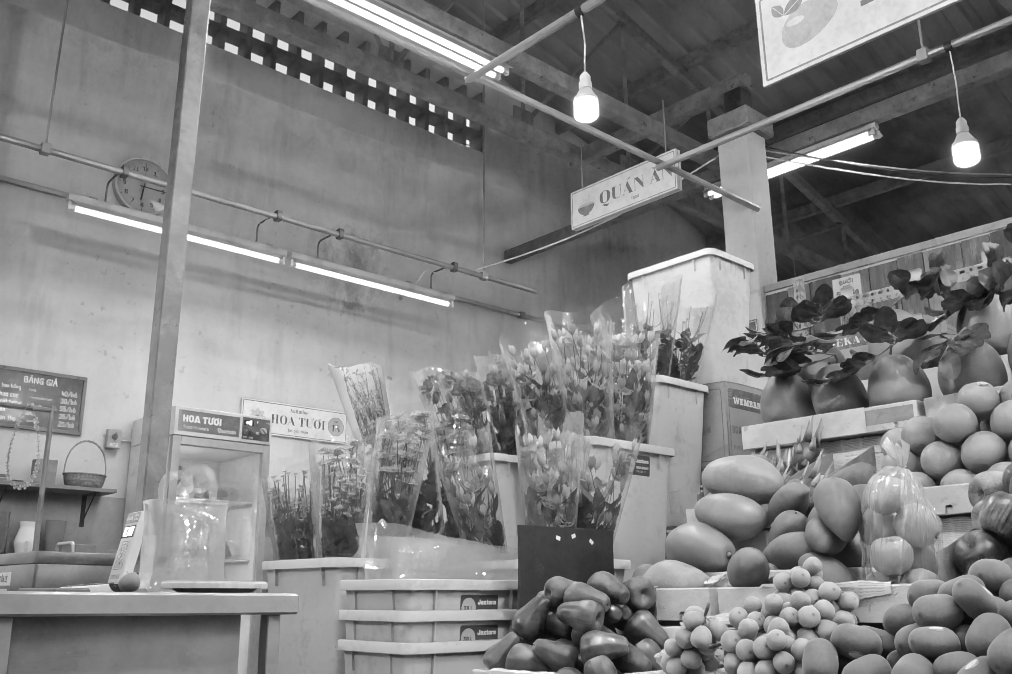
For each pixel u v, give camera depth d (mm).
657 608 1959
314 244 6617
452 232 7538
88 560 2124
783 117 4123
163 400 2649
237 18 4842
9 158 5317
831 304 2716
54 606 1343
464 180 7749
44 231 5369
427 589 2131
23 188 5337
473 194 7787
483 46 4802
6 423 5011
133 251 5708
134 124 5879
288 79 6754
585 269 8562
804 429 2569
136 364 5578
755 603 1592
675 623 2041
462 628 2195
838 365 2613
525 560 2224
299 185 6632
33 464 4960
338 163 6905
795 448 2502
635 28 7246
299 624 2521
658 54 7419
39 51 5558
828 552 1731
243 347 6080
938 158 8213
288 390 6239
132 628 1464
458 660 2170
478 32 4798
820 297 2639
